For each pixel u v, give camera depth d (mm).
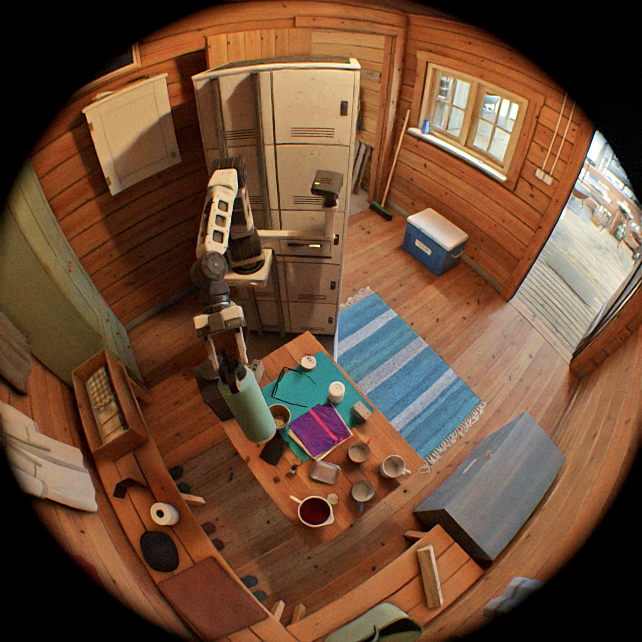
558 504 919
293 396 1223
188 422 1785
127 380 1446
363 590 922
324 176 931
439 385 1957
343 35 1942
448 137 2036
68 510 704
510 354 2099
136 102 964
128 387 1423
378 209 2948
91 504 807
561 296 2484
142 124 1086
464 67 1403
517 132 1473
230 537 1396
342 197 1132
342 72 703
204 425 1782
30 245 754
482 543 968
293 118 858
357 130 2681
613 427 926
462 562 962
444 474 1625
